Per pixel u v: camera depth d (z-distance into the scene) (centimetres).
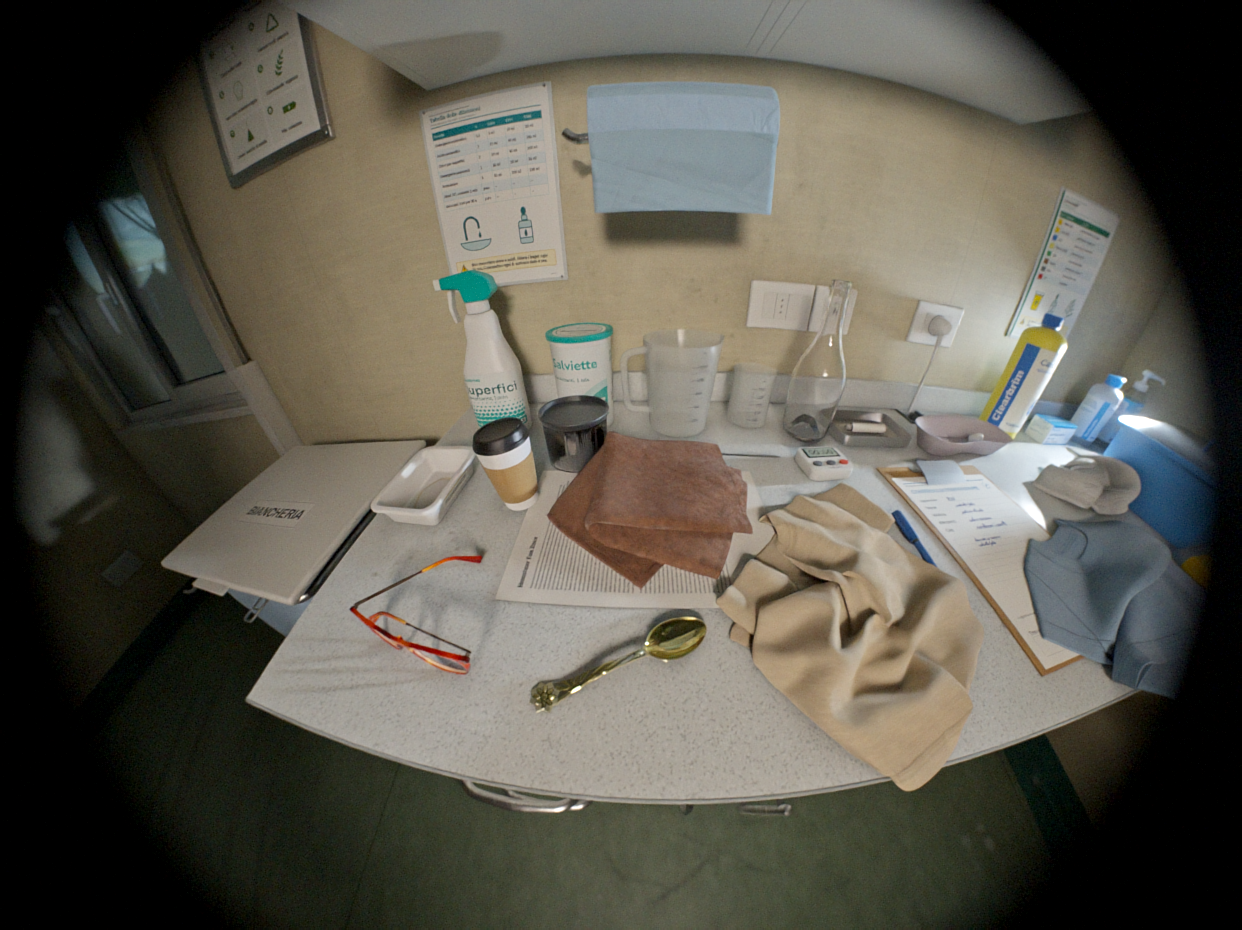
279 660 22.9
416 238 46.9
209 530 42.5
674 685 22.9
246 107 28.6
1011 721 15.6
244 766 65.5
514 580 31.4
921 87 26.2
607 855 60.9
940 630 22.4
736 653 24.6
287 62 25.7
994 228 36.1
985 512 33.6
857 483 40.9
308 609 27.8
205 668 89.1
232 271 47.3
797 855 56.1
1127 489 28.4
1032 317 43.1
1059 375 49.0
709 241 46.3
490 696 22.4
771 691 21.8
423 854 58.0
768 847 58.9
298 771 68.9
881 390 57.4
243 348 59.0
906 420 55.5
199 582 33.7
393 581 31.2
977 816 50.7
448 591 30.4
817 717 18.3
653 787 17.3
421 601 29.4
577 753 19.3
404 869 54.2
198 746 65.7
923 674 19.3
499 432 34.1
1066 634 18.7
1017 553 27.6
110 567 76.5
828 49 24.2
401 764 76.4
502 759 18.8
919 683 18.7
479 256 49.0
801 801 66.6
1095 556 23.3
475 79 32.0
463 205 43.6
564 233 46.8
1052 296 39.6
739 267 48.3
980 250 39.0
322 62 27.2
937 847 48.5
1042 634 19.6
